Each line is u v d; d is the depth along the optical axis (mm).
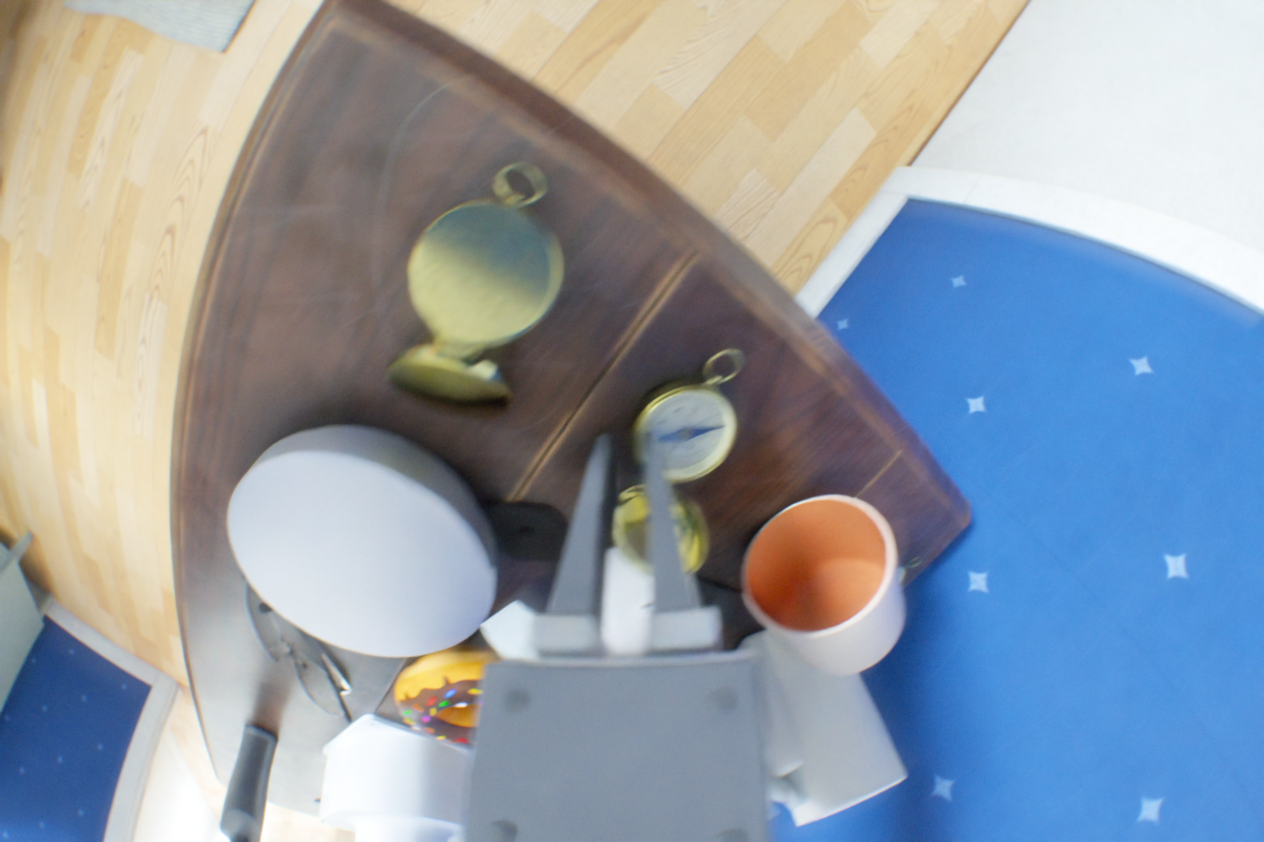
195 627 197
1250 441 131
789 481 231
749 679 102
